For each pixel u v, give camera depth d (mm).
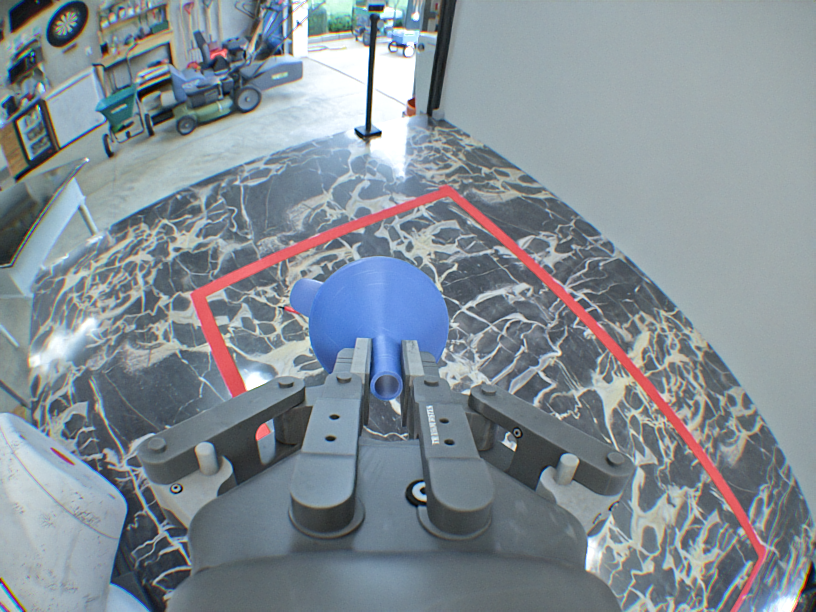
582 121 686
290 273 627
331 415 88
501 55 754
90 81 2299
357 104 2920
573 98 670
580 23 534
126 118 2180
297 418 108
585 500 75
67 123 2417
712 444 488
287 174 804
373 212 741
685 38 368
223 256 637
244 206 726
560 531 60
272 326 561
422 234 715
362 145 906
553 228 777
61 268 579
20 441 128
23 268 806
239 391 490
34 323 484
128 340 508
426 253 685
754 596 264
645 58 471
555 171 825
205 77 2821
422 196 789
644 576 355
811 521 322
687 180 540
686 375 577
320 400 94
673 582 339
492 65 796
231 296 586
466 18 758
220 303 575
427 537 59
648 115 543
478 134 976
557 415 516
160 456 67
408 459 83
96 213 1883
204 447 75
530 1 587
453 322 599
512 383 543
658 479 453
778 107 278
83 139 2678
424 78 1595
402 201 772
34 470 125
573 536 58
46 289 539
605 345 601
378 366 138
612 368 574
